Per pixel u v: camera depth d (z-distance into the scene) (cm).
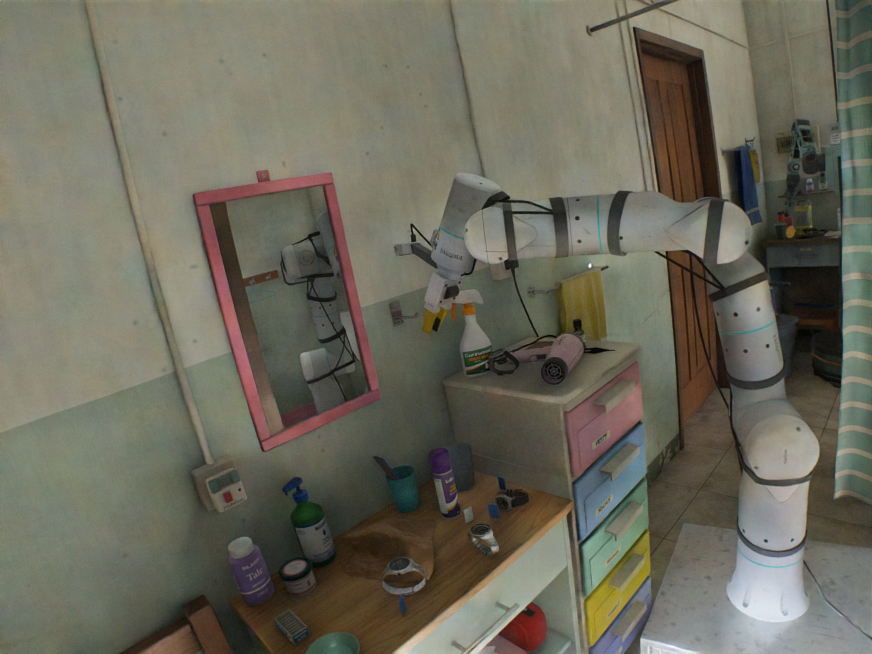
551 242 88.0
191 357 96.2
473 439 136.4
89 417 83.8
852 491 163.0
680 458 251.3
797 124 291.4
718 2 295.3
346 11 115.1
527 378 126.0
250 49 100.2
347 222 119.0
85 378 83.2
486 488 126.4
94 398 84.3
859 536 167.7
